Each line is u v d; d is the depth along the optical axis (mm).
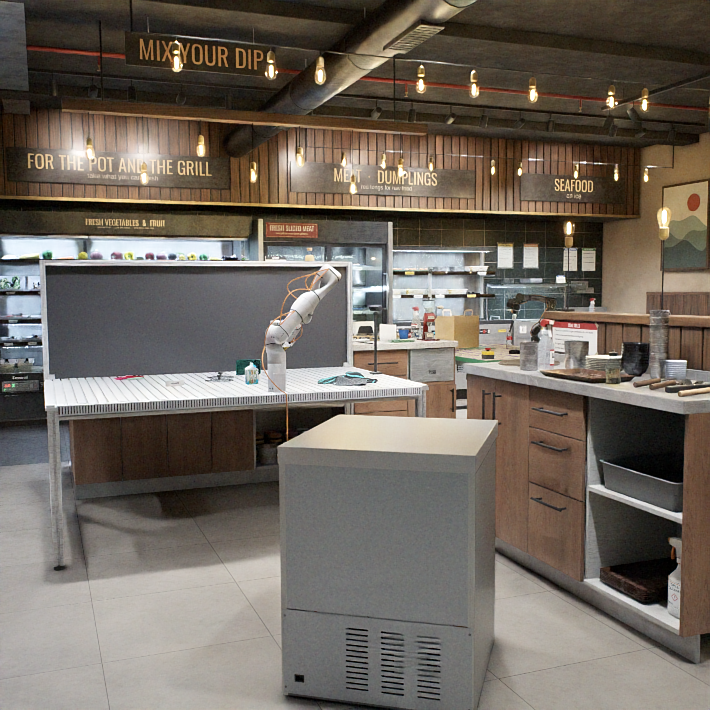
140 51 5036
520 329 9596
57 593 3462
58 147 7810
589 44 5722
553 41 5617
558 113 8071
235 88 6949
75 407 3681
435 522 2383
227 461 5289
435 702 2426
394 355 5653
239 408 3991
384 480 2414
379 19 4513
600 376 3382
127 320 4884
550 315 4205
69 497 5076
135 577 3649
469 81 6870
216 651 2894
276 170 8580
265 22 5043
